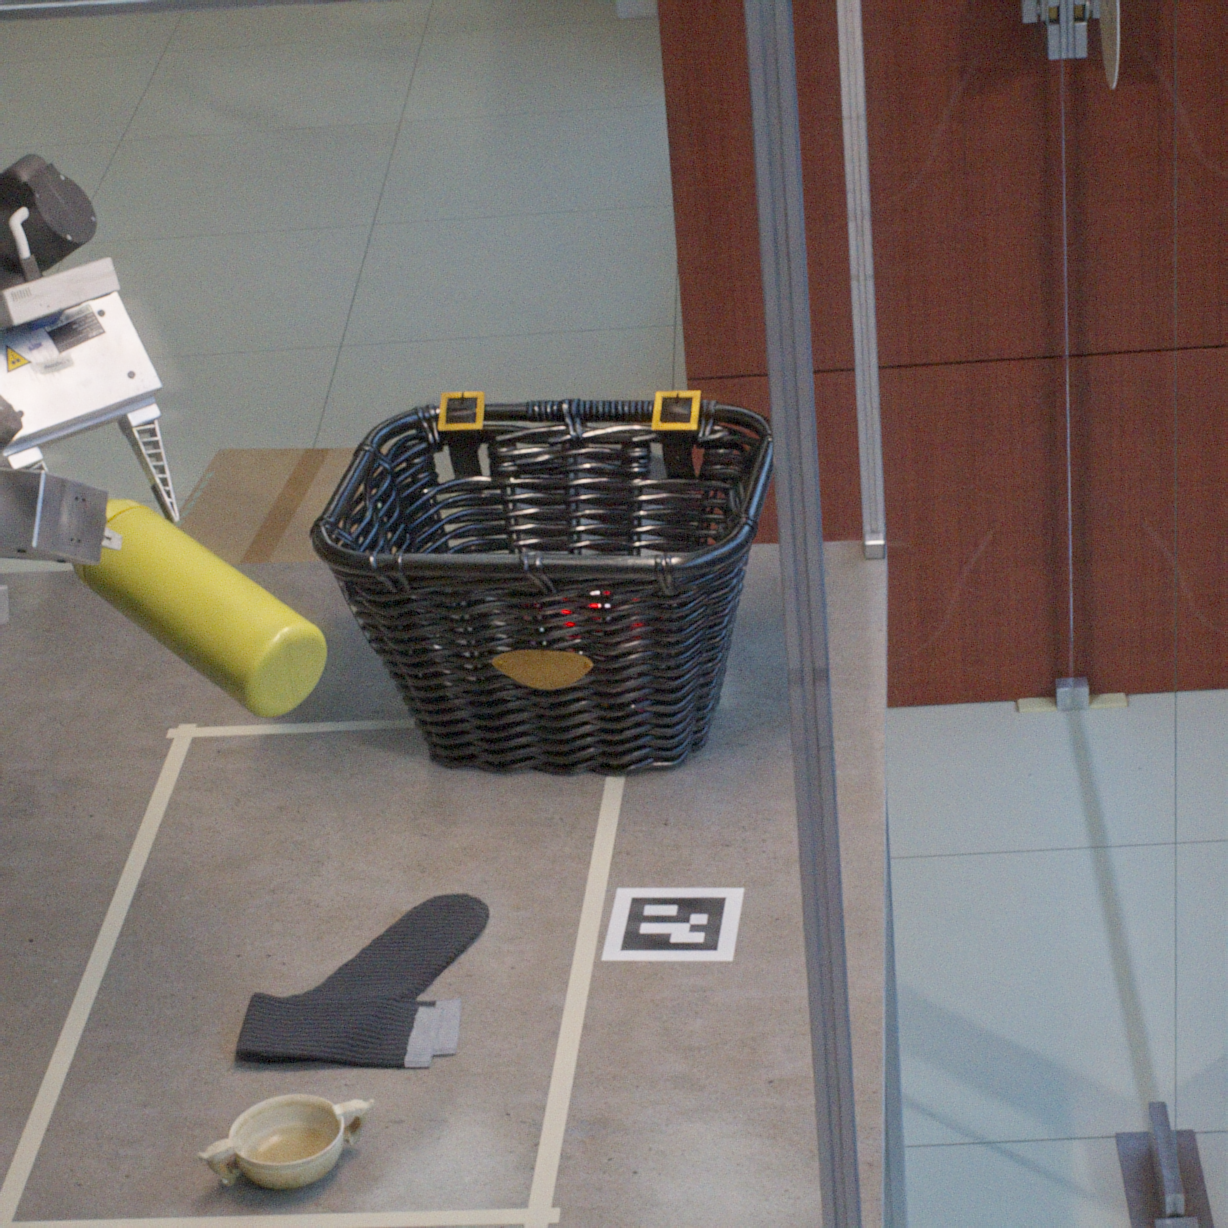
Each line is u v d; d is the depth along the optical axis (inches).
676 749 102.85
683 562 96.64
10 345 91.05
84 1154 87.81
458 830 101.20
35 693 111.41
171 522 92.92
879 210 163.72
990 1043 149.31
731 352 167.59
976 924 158.08
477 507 108.70
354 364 226.09
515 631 99.96
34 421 90.71
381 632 101.37
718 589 99.09
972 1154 142.13
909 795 169.25
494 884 98.25
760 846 98.98
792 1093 87.73
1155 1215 137.34
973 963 155.15
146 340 233.01
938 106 161.07
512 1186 85.09
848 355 167.51
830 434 169.65
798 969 92.95
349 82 281.71
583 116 268.87
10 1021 93.77
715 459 106.20
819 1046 65.62
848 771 102.51
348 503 102.55
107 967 95.88
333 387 222.79
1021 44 159.46
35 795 105.21
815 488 59.71
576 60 282.15
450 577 98.47
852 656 109.16
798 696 61.81
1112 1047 148.29
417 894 98.10
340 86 280.93
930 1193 139.96
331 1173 86.20
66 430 91.85
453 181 257.44
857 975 92.45
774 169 57.01
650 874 98.06
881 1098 87.22
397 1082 89.61
